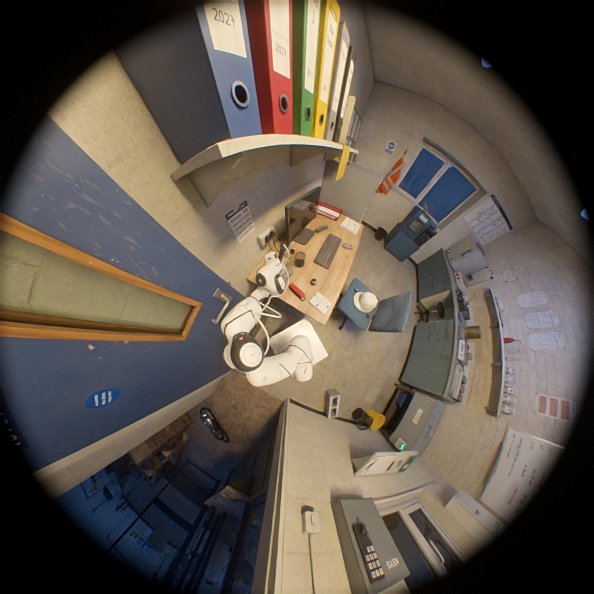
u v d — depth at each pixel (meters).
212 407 1.081
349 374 1.248
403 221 1.138
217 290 0.415
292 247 0.872
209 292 0.379
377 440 0.566
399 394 0.940
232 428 0.990
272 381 0.329
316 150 0.241
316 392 1.201
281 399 1.180
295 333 0.882
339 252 0.862
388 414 0.860
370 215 1.654
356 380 1.216
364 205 0.777
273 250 0.866
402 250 1.468
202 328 0.420
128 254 0.067
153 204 0.094
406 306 0.588
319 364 1.305
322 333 1.405
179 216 0.185
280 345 0.859
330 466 0.285
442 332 0.690
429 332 0.928
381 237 1.721
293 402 1.117
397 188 0.857
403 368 1.168
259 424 1.047
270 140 0.073
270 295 0.577
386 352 1.291
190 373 0.410
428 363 0.732
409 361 1.088
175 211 0.163
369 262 1.686
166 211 0.138
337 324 1.430
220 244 0.431
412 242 1.168
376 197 1.216
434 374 0.566
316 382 1.241
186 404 0.566
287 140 0.087
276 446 0.474
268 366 0.342
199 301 0.346
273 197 0.502
